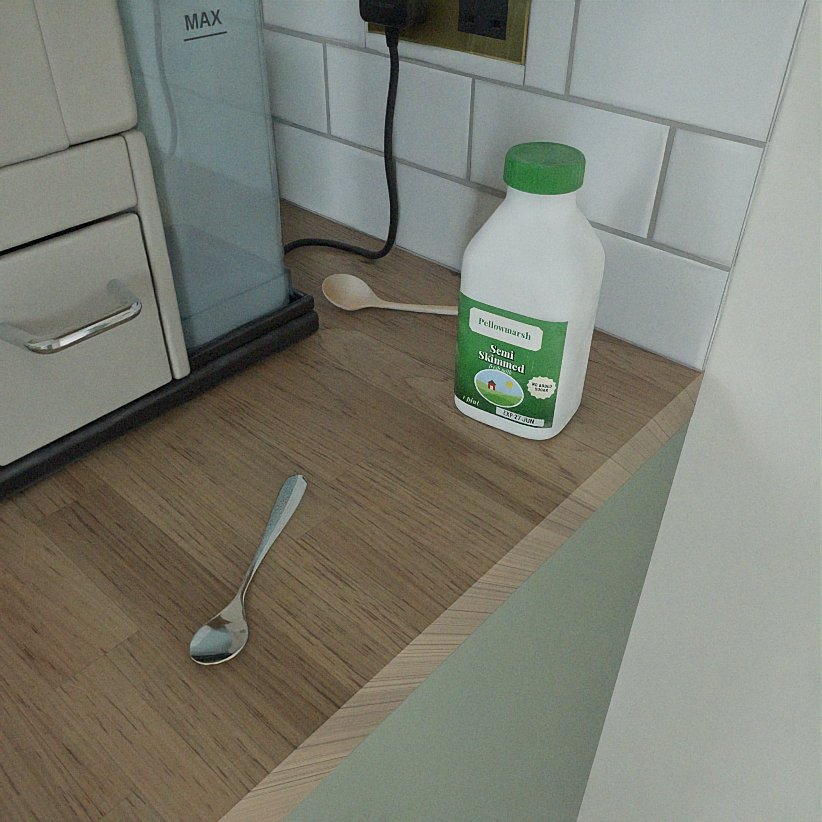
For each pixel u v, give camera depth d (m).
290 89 0.681
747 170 0.451
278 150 0.728
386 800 0.415
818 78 0.414
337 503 0.427
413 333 0.568
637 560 0.614
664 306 0.527
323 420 0.485
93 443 0.444
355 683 0.339
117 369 0.435
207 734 0.319
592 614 0.578
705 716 0.691
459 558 0.396
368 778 0.384
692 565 0.623
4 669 0.342
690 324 0.520
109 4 0.353
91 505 0.423
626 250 0.528
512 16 0.510
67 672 0.341
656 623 0.680
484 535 0.409
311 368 0.531
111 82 0.368
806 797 0.652
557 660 0.558
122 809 0.295
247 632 0.356
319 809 0.356
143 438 0.469
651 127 0.478
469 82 0.554
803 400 0.499
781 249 0.466
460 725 0.456
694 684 0.682
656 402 0.505
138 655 0.348
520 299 0.419
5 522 0.412
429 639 0.370
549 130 0.526
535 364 0.436
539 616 0.484
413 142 0.612
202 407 0.494
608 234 0.533
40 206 0.366
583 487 0.446
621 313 0.552
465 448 0.465
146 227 0.415
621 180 0.507
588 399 0.506
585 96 0.498
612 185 0.513
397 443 0.468
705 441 0.563
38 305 0.384
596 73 0.486
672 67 0.454
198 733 0.319
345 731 0.342
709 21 0.429
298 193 0.736
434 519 0.418
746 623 0.612
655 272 0.520
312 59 0.647
